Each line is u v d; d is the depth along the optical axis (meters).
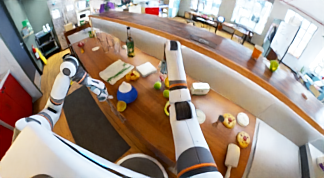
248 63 0.571
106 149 1.010
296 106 0.328
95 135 1.103
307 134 0.290
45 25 1.921
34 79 1.285
